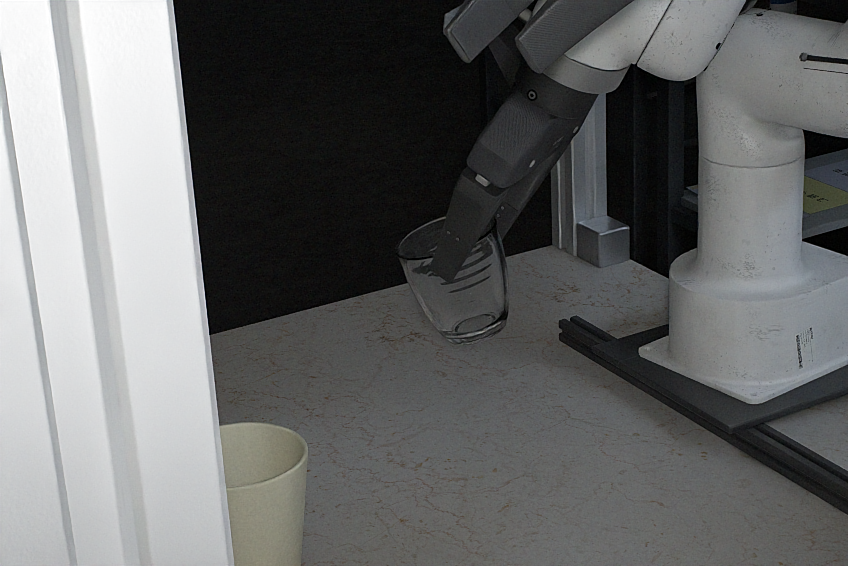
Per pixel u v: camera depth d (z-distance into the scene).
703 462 1.267
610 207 3.967
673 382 1.334
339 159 4.402
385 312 1.557
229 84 5.122
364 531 1.200
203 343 0.253
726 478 1.243
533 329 1.505
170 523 0.260
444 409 1.370
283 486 1.067
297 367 1.458
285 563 1.097
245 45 5.548
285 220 4.000
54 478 0.248
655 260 3.651
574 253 1.658
